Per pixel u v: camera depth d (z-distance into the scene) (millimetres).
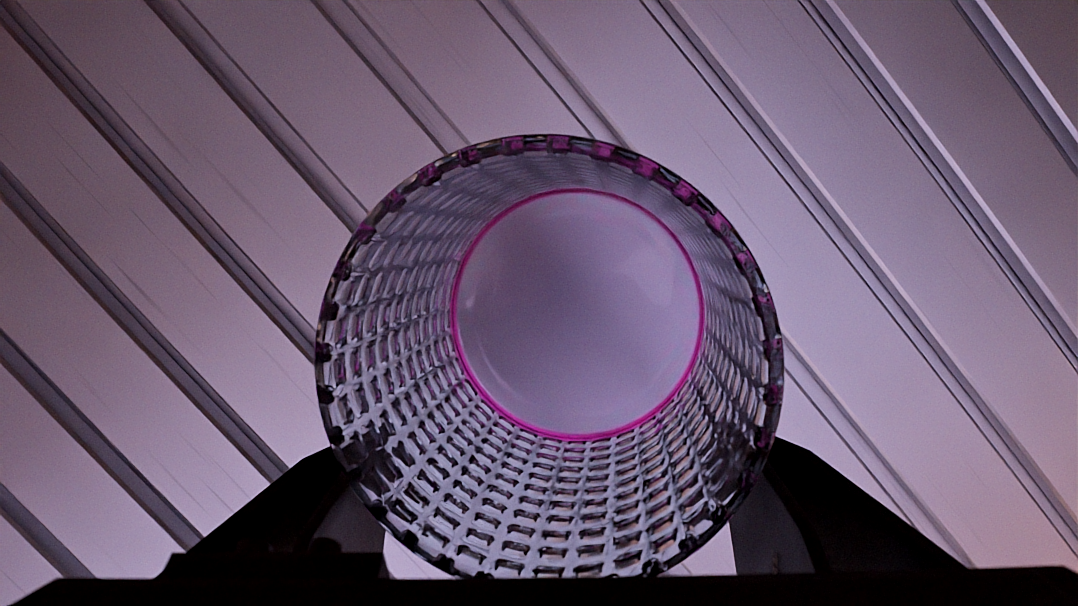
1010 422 292
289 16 262
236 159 268
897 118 286
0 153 265
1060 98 275
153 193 269
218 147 268
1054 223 282
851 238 287
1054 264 284
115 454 292
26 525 288
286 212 272
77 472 282
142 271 273
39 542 288
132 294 274
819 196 284
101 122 271
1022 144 277
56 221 269
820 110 273
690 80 270
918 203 279
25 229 269
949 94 274
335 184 283
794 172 288
